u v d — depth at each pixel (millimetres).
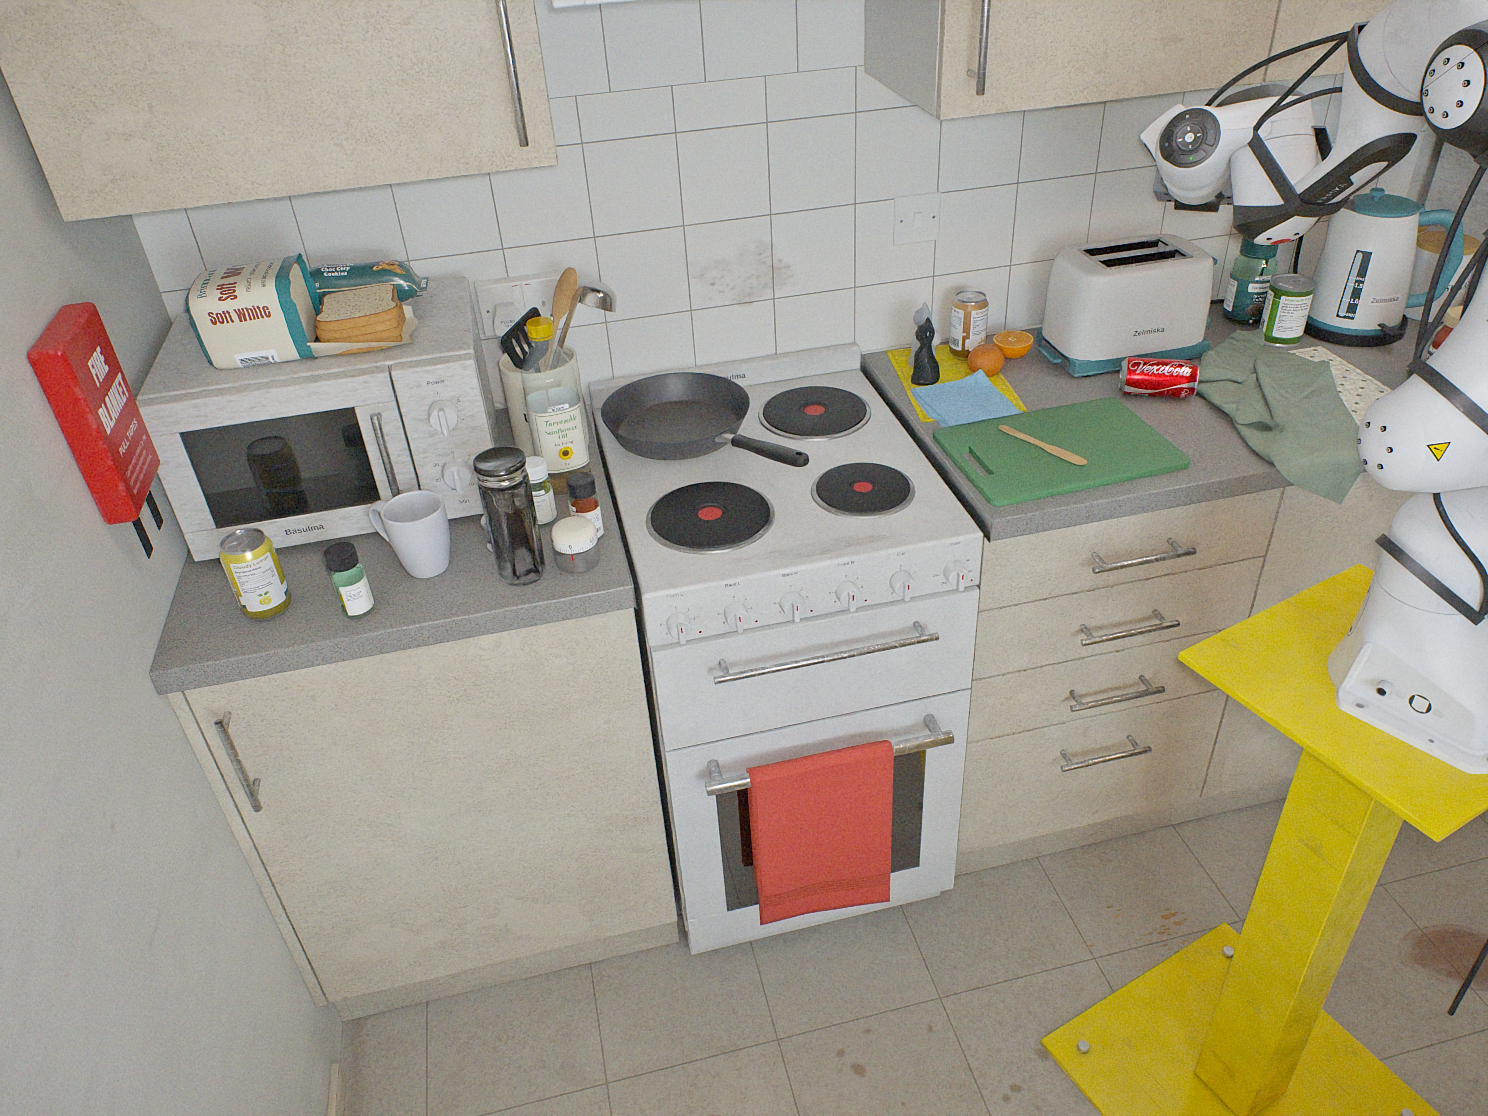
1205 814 2257
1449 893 2085
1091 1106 1789
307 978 1795
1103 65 1519
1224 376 1852
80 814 1145
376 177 1378
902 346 2055
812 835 1750
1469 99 935
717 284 1905
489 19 1310
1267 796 2274
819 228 1893
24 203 1274
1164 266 1834
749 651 1589
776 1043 1905
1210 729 1995
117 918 1186
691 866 1820
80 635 1219
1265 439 1688
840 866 1803
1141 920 2070
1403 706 1220
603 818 1751
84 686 1206
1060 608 1733
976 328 1947
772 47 1711
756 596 1543
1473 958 1972
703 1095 1836
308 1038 1769
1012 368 1964
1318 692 1279
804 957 2041
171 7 1229
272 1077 1572
